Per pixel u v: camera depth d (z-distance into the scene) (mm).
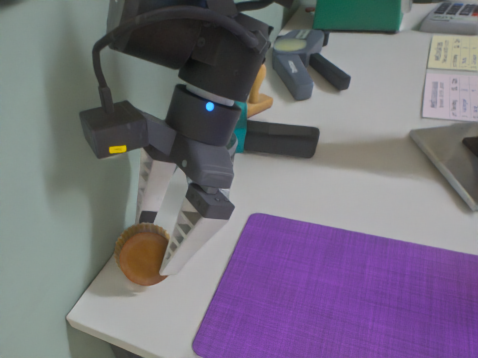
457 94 552
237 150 522
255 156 521
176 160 300
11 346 322
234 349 328
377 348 312
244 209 451
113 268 415
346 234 400
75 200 345
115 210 413
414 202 422
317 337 325
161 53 245
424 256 368
